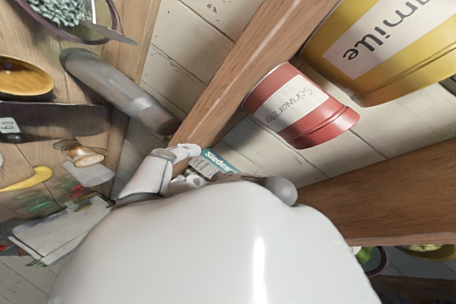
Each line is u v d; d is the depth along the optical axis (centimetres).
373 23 10.6
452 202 14.4
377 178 22.9
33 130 34.5
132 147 58.0
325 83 23.1
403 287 39.5
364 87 14.0
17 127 31.7
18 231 65.7
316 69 16.2
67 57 26.7
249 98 16.6
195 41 27.3
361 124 24.2
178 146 9.9
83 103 38.3
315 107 14.4
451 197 14.8
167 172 6.3
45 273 132.5
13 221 61.9
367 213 19.0
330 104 14.5
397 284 39.8
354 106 23.3
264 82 14.8
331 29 11.9
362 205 20.5
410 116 21.4
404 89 12.1
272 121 17.4
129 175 74.9
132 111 27.9
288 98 14.7
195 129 15.4
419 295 38.8
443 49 10.0
